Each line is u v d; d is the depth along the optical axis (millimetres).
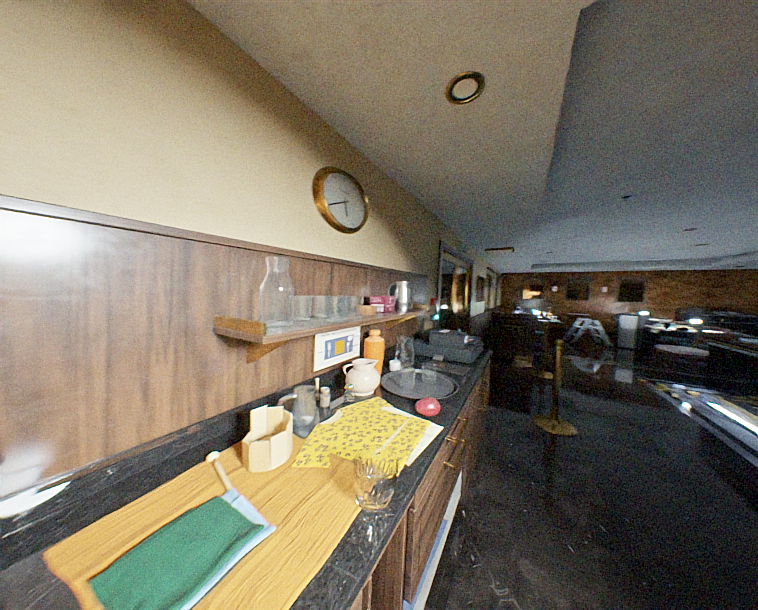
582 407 2326
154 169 563
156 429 563
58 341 437
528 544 1040
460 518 1152
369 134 1088
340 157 1099
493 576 920
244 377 736
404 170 1405
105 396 491
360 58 732
